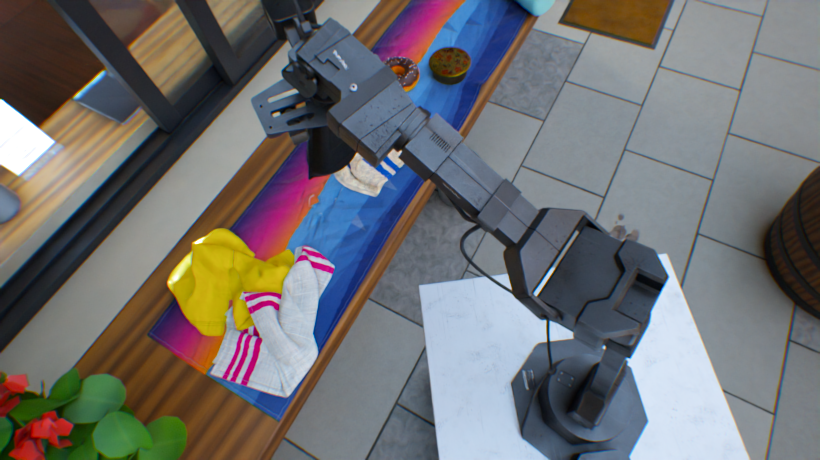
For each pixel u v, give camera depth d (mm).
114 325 839
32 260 896
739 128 2154
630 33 2478
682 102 2248
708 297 1792
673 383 742
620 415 651
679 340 773
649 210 1985
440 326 811
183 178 985
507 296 828
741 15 2500
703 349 764
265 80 1107
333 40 371
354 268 860
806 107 2185
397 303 1863
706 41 2427
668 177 2055
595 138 2181
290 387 752
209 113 1039
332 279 852
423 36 1141
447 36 1136
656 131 2177
